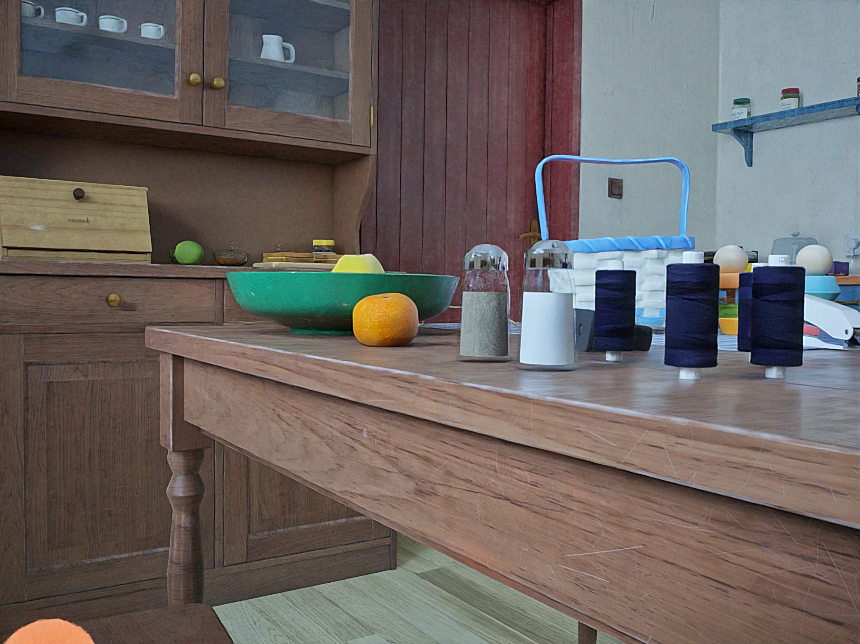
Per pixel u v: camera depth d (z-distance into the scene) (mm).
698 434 318
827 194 3228
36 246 1815
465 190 3060
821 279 1050
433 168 2974
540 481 441
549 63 3243
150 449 1875
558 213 3218
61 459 1765
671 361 478
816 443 277
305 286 847
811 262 1057
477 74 3072
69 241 1861
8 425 1700
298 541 2096
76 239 1872
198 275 1903
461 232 3057
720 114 3655
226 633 801
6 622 1715
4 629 1713
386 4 2835
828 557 301
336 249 2530
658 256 969
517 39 3177
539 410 398
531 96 3228
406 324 728
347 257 938
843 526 296
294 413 720
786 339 486
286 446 736
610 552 397
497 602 2038
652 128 3409
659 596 371
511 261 3201
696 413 341
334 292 847
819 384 462
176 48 2017
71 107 1879
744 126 3377
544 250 516
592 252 966
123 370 1837
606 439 360
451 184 3023
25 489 1725
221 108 2083
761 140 3480
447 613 1963
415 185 2932
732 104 3602
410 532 597
